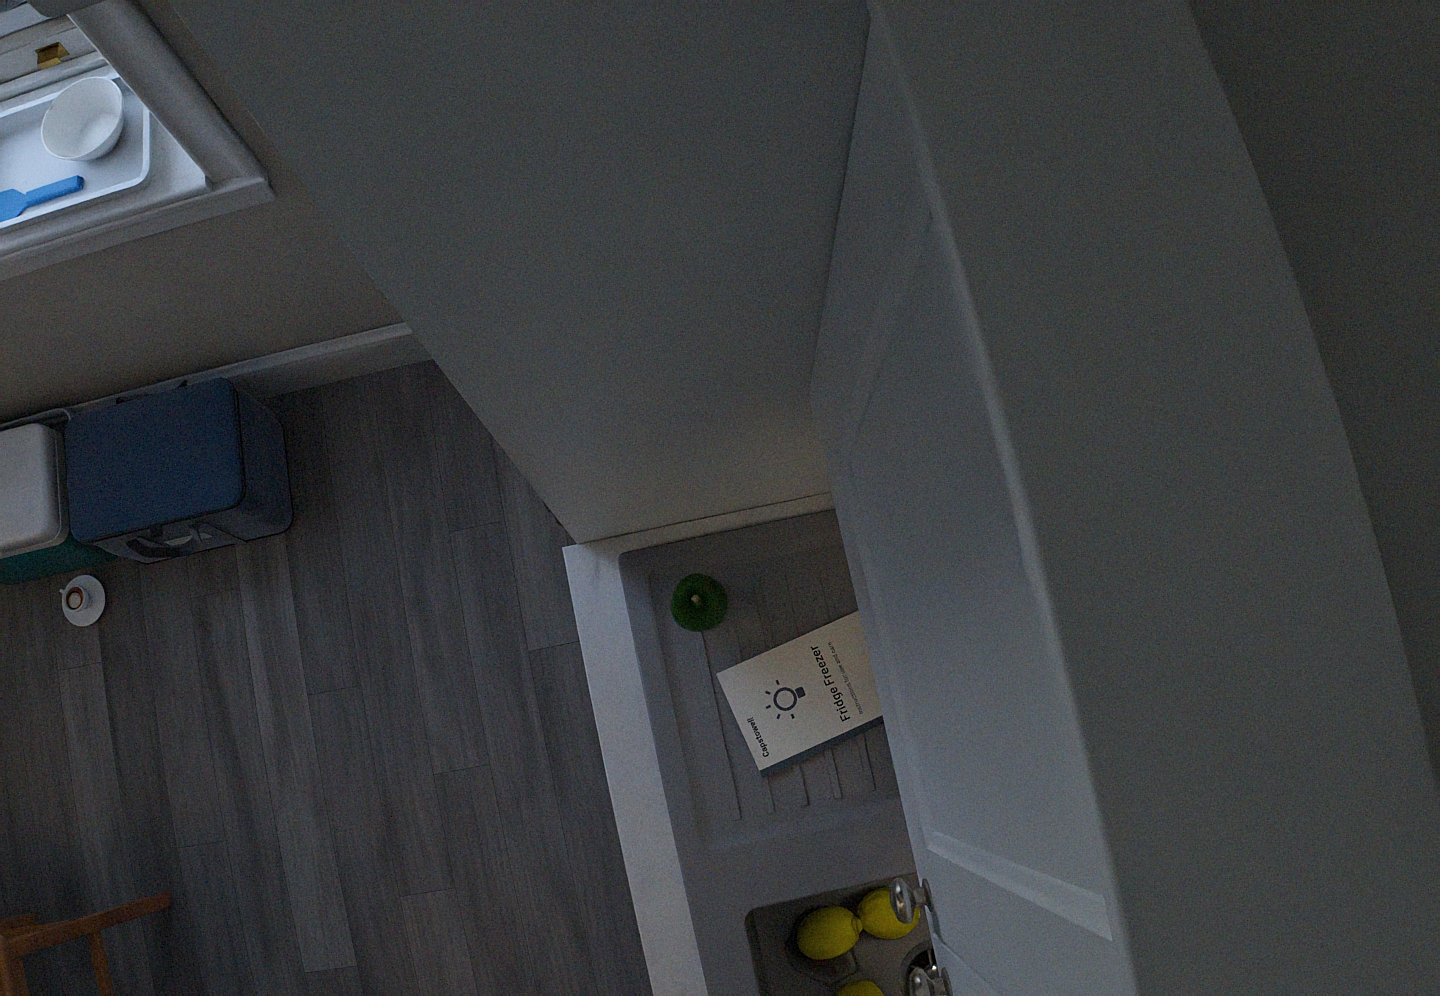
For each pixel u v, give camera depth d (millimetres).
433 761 2392
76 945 2297
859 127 605
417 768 2388
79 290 1888
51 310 1925
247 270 1997
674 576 1549
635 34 504
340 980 2294
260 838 2354
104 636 2442
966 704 694
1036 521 257
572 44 500
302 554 2482
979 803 711
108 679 2422
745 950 1445
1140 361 265
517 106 540
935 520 679
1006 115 278
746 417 1149
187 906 2321
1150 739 247
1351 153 361
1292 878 241
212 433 2212
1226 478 259
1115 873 242
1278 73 367
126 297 1964
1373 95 366
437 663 2434
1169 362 265
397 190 589
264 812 2366
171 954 2298
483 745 2399
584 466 1198
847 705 1509
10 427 2320
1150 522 257
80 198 1591
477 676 2429
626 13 487
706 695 1518
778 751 1497
